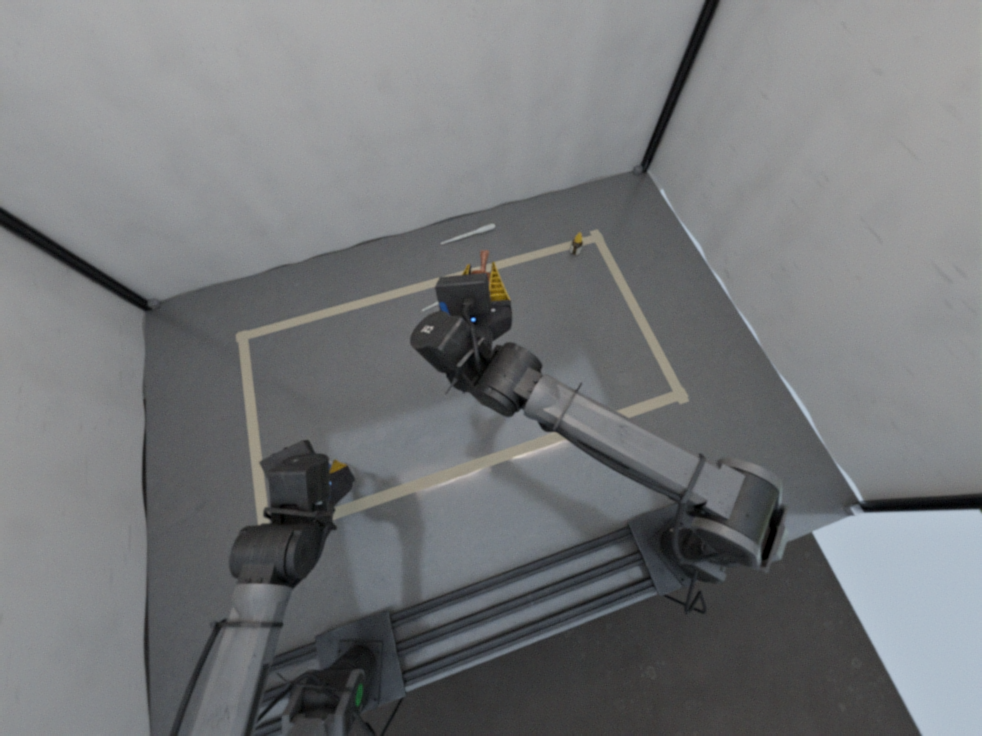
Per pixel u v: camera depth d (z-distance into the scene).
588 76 0.816
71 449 0.699
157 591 0.748
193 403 0.886
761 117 0.739
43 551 0.598
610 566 0.731
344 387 0.892
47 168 0.655
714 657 1.367
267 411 0.875
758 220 0.815
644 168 1.093
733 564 0.506
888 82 0.542
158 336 0.950
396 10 0.620
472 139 0.867
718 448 0.826
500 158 0.942
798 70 0.651
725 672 1.350
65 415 0.704
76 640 0.610
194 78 0.612
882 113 0.561
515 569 0.733
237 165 0.752
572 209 1.066
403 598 0.736
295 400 0.883
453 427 0.854
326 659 0.681
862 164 0.603
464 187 0.985
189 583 0.752
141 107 0.621
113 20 0.523
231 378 0.906
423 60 0.698
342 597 0.739
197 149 0.701
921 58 0.503
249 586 0.386
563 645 1.390
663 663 1.364
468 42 0.690
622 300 0.960
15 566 0.558
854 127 0.600
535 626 0.698
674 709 1.316
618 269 0.993
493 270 0.654
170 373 0.914
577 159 1.013
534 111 0.853
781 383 0.875
